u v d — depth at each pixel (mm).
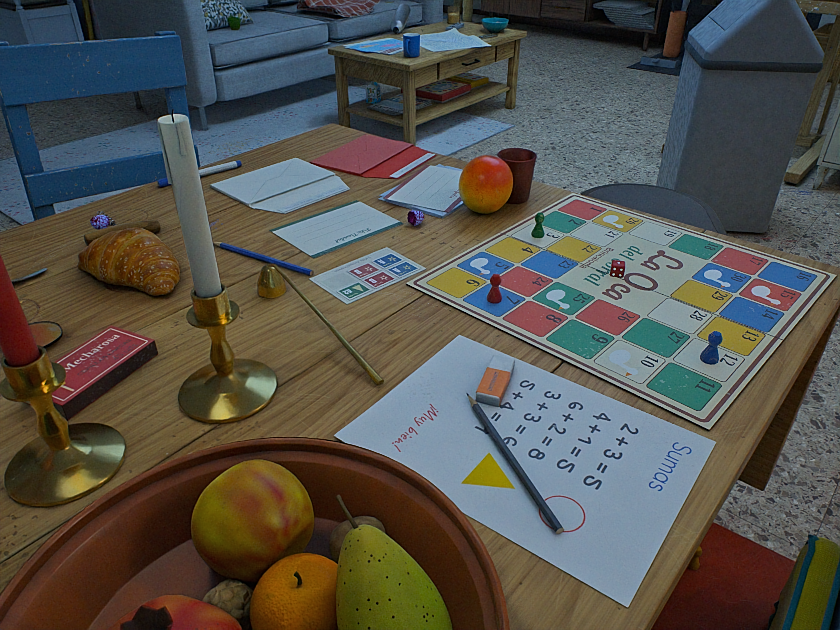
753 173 2402
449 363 648
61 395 583
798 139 3172
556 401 601
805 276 784
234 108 3892
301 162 1090
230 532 403
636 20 5095
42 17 4855
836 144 2764
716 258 821
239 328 700
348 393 612
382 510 467
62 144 3372
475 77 3835
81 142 3397
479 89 3783
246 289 766
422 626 355
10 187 2911
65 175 1252
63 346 674
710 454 548
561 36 5625
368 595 354
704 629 732
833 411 1708
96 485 516
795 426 1662
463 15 5995
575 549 470
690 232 881
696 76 2311
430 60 3149
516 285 768
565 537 478
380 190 1005
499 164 892
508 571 456
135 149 3313
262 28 3633
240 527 404
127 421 581
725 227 2528
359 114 3440
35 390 481
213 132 3532
